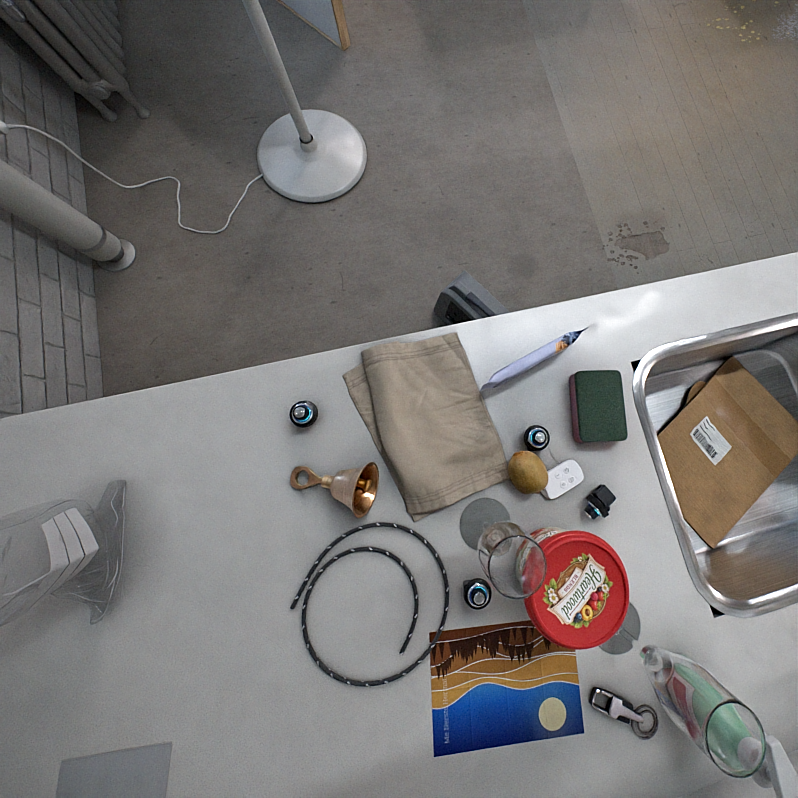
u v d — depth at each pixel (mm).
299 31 1772
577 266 1664
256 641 498
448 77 1800
